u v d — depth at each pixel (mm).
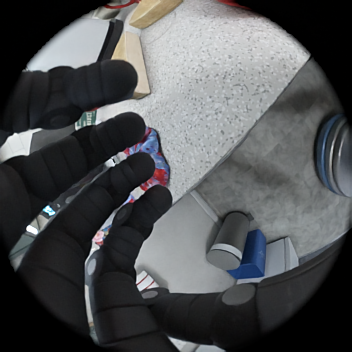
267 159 684
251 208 897
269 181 720
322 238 327
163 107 115
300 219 550
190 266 710
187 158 121
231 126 81
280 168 627
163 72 95
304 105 316
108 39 88
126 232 51
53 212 196
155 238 748
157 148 138
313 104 251
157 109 121
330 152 201
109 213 51
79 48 68
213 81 72
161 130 130
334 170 185
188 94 91
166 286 540
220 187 1055
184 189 141
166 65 88
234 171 910
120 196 58
